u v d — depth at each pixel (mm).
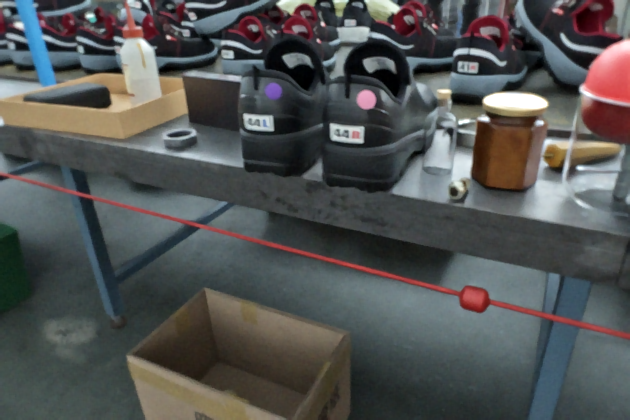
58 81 1183
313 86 609
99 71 1273
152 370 984
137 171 740
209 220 1795
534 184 549
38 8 1584
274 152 568
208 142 732
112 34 1330
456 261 1751
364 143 507
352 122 498
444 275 1674
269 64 633
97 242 1348
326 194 586
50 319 1535
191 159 672
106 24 1309
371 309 1521
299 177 595
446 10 1553
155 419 1080
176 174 700
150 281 1707
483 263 1733
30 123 839
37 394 1257
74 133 801
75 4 1667
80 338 1447
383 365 1304
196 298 1183
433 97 692
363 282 1654
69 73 1328
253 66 529
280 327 1135
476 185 553
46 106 802
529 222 480
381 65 593
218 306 1212
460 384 1235
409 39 1071
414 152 654
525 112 492
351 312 1511
